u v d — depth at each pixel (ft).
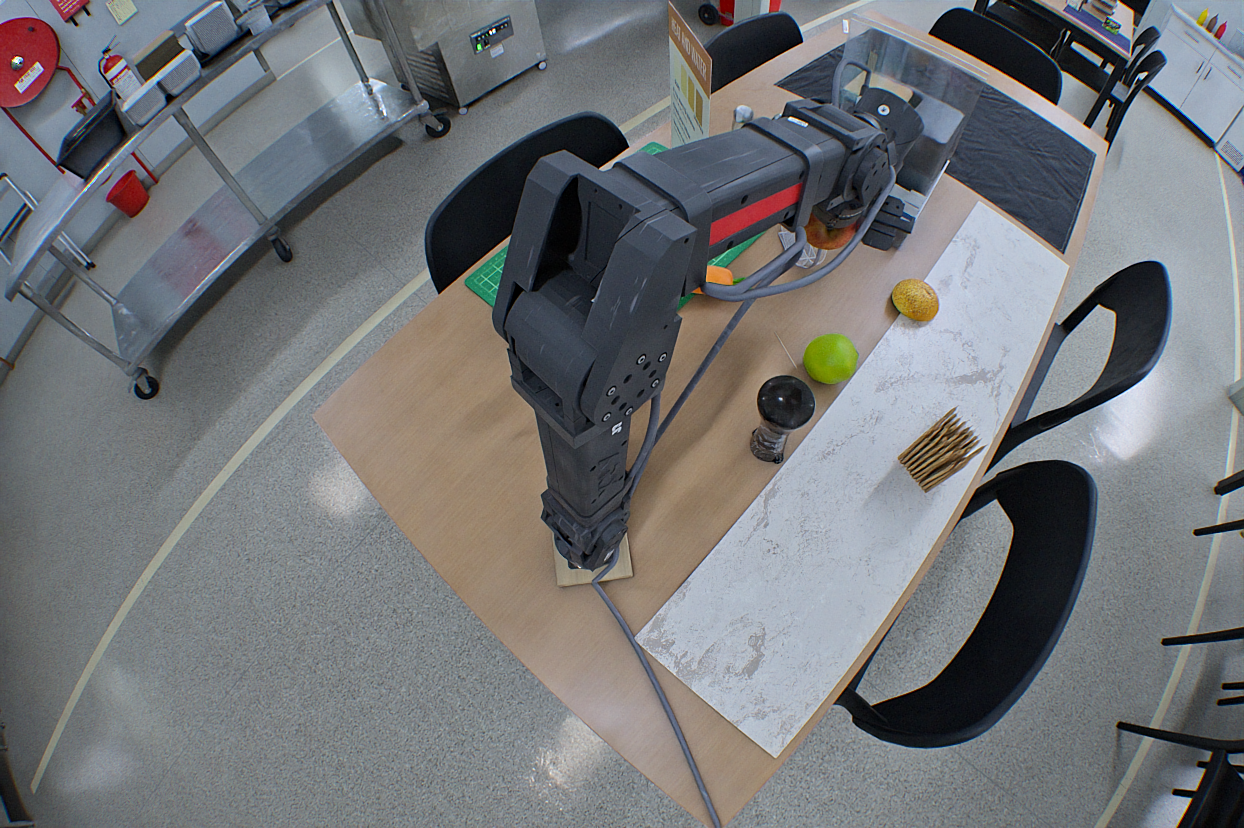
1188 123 7.103
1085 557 1.628
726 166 0.794
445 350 2.381
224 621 4.260
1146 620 3.633
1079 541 1.701
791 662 1.777
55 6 3.004
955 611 3.956
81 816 3.103
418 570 4.400
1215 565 3.675
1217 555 3.712
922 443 1.804
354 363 5.293
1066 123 3.001
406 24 5.075
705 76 1.781
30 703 3.679
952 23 3.731
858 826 3.349
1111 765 3.138
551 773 3.701
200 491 4.837
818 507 1.989
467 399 2.272
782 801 3.502
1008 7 5.920
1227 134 6.197
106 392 5.609
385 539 4.524
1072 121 3.022
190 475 4.926
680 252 0.661
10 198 4.620
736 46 3.297
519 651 1.857
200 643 4.168
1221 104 5.686
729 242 0.888
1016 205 2.588
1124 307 2.555
